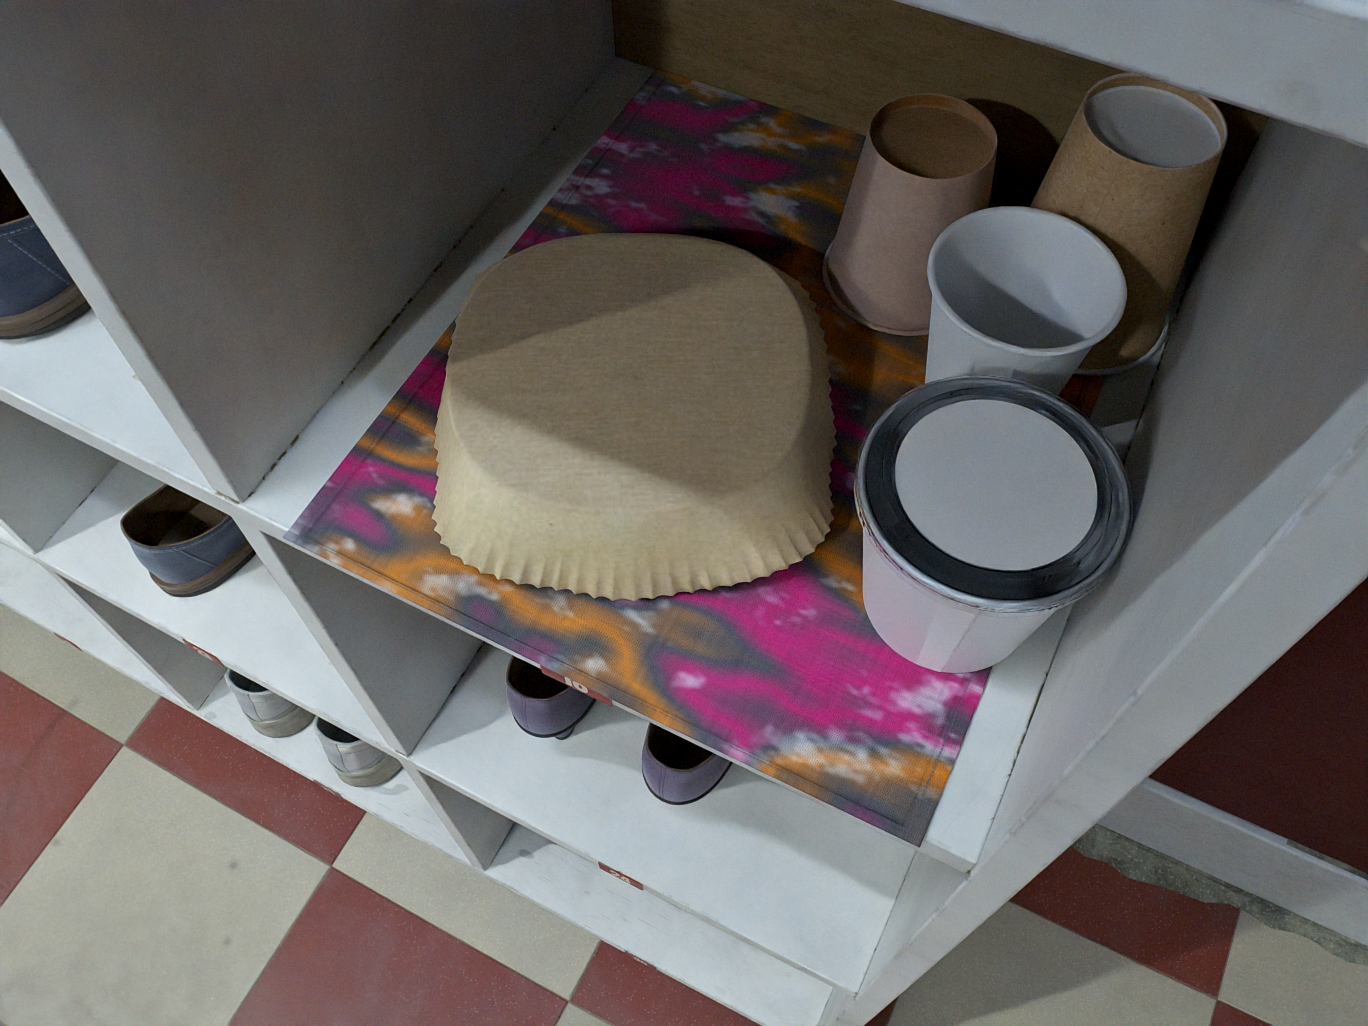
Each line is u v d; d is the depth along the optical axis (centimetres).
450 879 120.5
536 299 50.0
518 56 56.0
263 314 46.0
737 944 105.4
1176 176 44.1
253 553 87.6
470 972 115.5
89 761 127.5
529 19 55.5
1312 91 13.6
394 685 72.5
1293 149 38.0
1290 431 22.1
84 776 126.6
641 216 58.5
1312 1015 112.1
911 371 53.1
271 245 44.8
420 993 114.5
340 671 67.7
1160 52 14.2
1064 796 32.8
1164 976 114.4
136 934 117.6
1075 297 47.6
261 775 126.6
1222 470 27.4
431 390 52.8
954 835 42.0
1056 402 41.4
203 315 42.8
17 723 129.9
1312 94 13.7
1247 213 43.6
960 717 44.3
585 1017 113.2
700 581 46.5
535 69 58.0
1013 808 38.5
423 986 114.8
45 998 114.2
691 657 45.7
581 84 63.2
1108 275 45.2
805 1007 102.4
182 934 117.6
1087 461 39.8
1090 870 120.2
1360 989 113.2
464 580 47.6
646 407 46.7
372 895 119.6
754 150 61.1
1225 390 31.8
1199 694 25.2
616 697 44.8
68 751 128.2
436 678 78.5
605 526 44.5
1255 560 20.8
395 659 71.1
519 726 73.3
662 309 49.6
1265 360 27.7
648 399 47.0
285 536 48.8
